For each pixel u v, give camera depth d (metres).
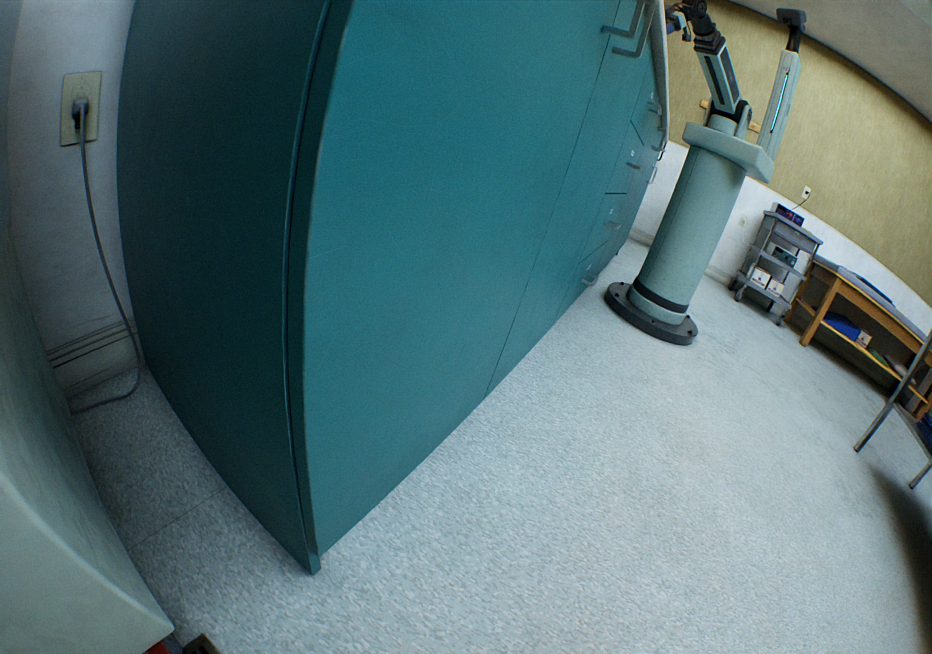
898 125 1.446
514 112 0.270
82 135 0.266
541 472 0.674
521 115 0.282
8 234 0.174
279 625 0.315
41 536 0.078
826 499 0.709
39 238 0.308
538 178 0.386
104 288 0.462
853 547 0.529
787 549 0.547
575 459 0.723
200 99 0.185
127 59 0.288
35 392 0.173
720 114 1.109
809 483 0.769
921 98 1.053
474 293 0.381
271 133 0.153
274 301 0.192
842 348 2.401
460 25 0.167
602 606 0.439
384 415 0.327
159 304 0.361
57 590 0.081
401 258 0.239
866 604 0.349
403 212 0.217
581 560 0.513
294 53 0.131
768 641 0.347
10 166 0.212
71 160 0.314
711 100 1.121
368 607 0.379
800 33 0.777
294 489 0.280
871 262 2.042
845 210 2.091
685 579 0.489
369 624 0.358
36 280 0.323
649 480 0.707
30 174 0.253
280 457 0.269
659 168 2.956
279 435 0.252
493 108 0.242
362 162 0.168
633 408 0.932
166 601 0.269
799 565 0.502
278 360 0.211
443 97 0.192
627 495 0.659
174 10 0.186
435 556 0.475
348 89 0.136
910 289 1.804
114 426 0.440
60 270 0.365
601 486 0.670
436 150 0.213
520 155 0.319
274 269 0.182
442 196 0.245
